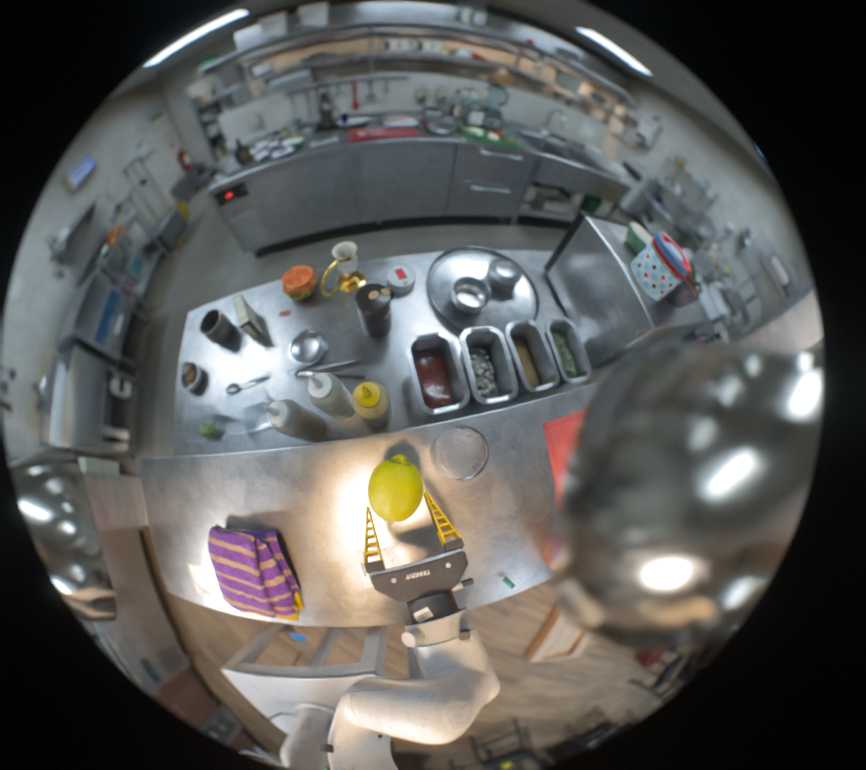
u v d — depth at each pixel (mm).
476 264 746
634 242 428
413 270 688
